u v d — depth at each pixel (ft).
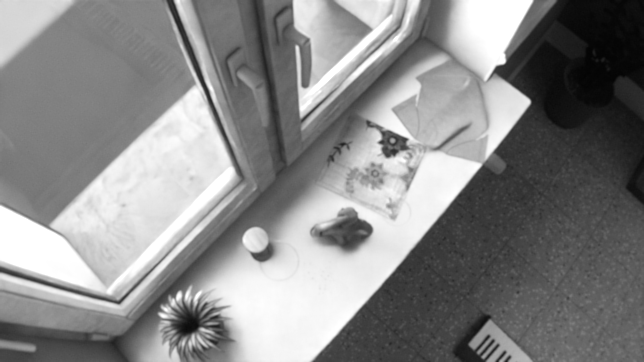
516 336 6.259
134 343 3.679
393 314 6.386
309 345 3.689
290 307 3.787
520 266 6.582
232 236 3.976
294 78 2.902
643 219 6.787
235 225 4.007
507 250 6.660
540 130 7.280
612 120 7.350
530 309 6.378
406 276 6.555
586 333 6.241
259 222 4.016
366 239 3.968
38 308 2.247
